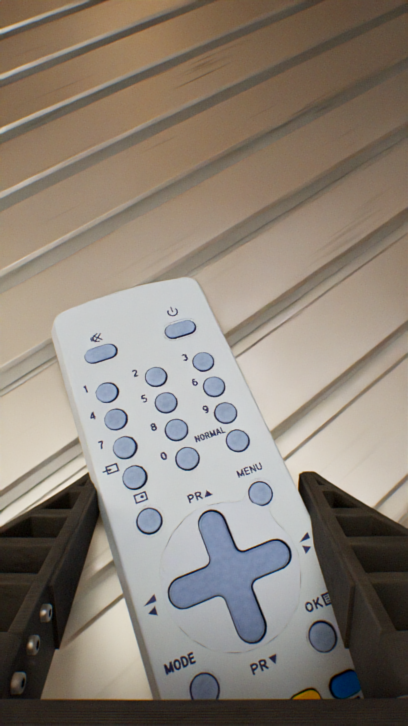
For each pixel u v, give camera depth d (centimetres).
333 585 11.5
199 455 14.7
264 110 26.0
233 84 27.3
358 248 22.1
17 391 17.9
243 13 30.6
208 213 22.4
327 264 21.2
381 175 23.9
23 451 16.8
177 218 22.2
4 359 18.5
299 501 14.1
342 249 21.6
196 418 15.2
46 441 17.0
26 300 19.8
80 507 13.3
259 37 29.4
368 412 17.9
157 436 14.9
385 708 6.5
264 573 13.1
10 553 11.6
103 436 14.9
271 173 23.7
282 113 26.0
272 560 13.2
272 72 28.6
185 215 22.3
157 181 23.3
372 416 17.8
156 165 23.8
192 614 12.7
